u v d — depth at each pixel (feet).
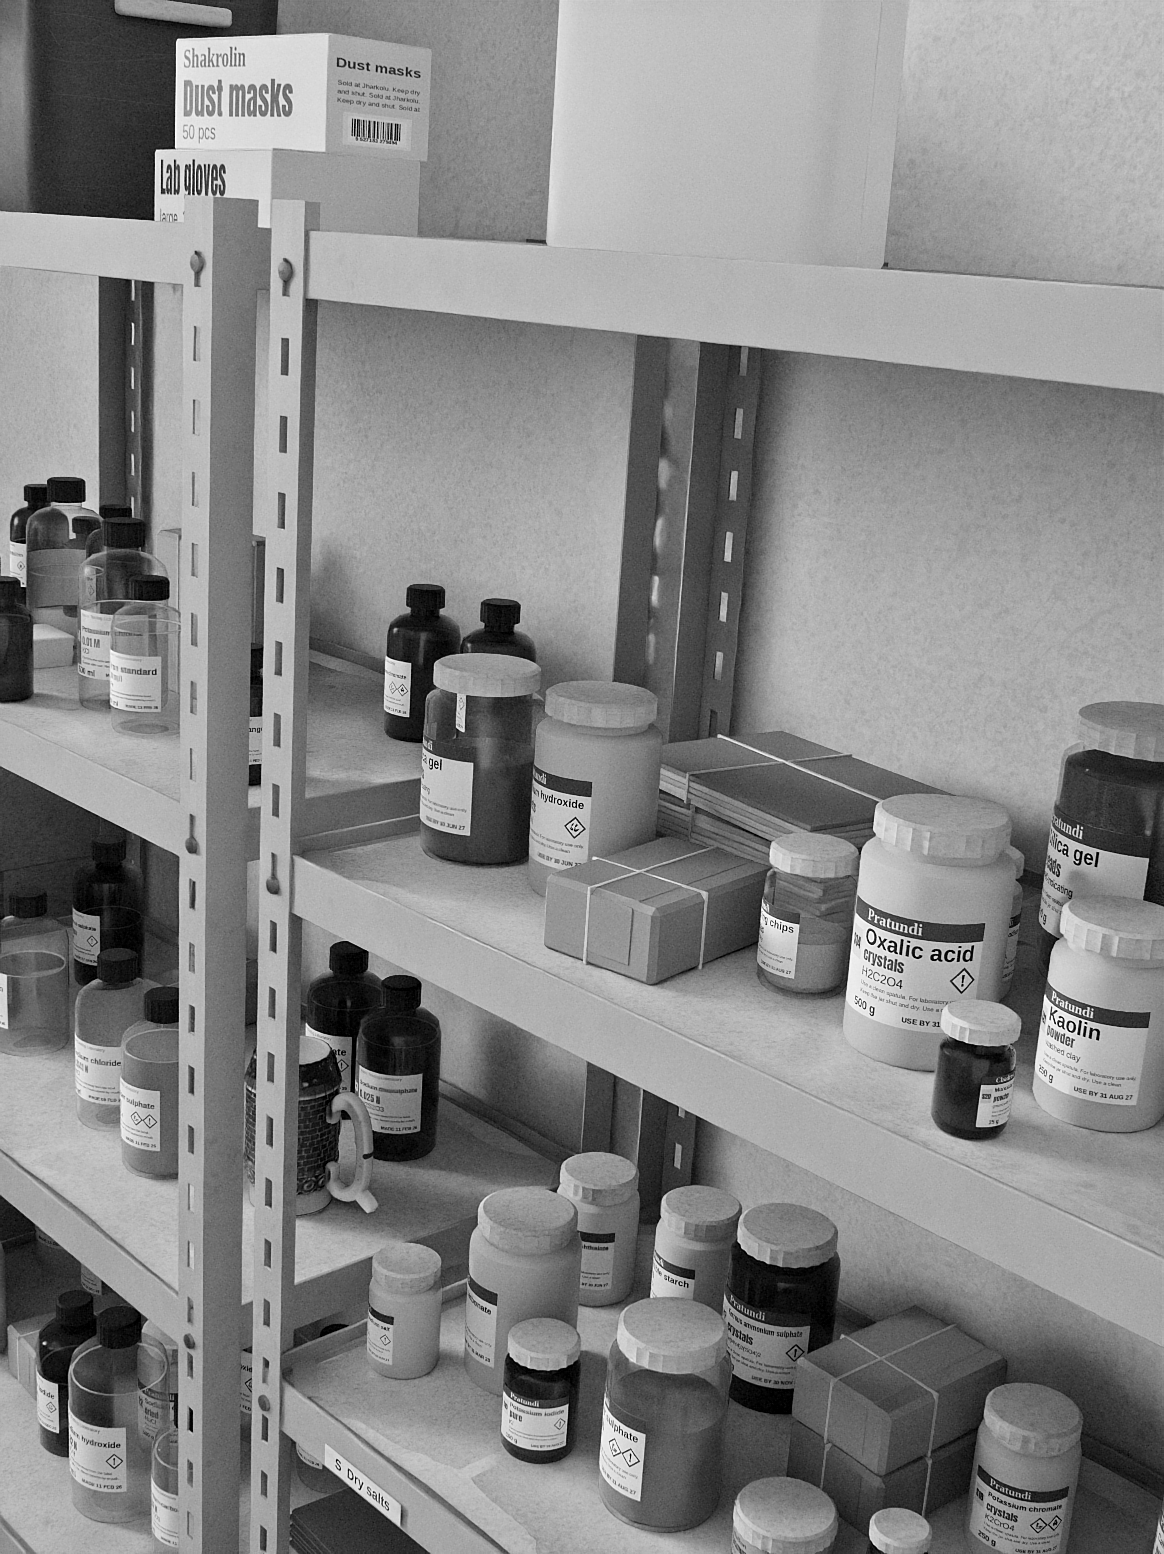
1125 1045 3.225
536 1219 4.711
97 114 5.389
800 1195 5.351
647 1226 5.633
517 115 5.576
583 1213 5.117
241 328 4.308
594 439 5.531
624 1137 5.865
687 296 3.209
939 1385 4.345
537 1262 4.661
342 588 6.537
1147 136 4.135
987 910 3.408
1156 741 3.728
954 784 4.763
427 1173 5.870
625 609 5.359
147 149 5.516
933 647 4.751
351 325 6.296
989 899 3.404
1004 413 4.503
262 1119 4.570
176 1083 5.652
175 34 5.473
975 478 4.589
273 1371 4.702
